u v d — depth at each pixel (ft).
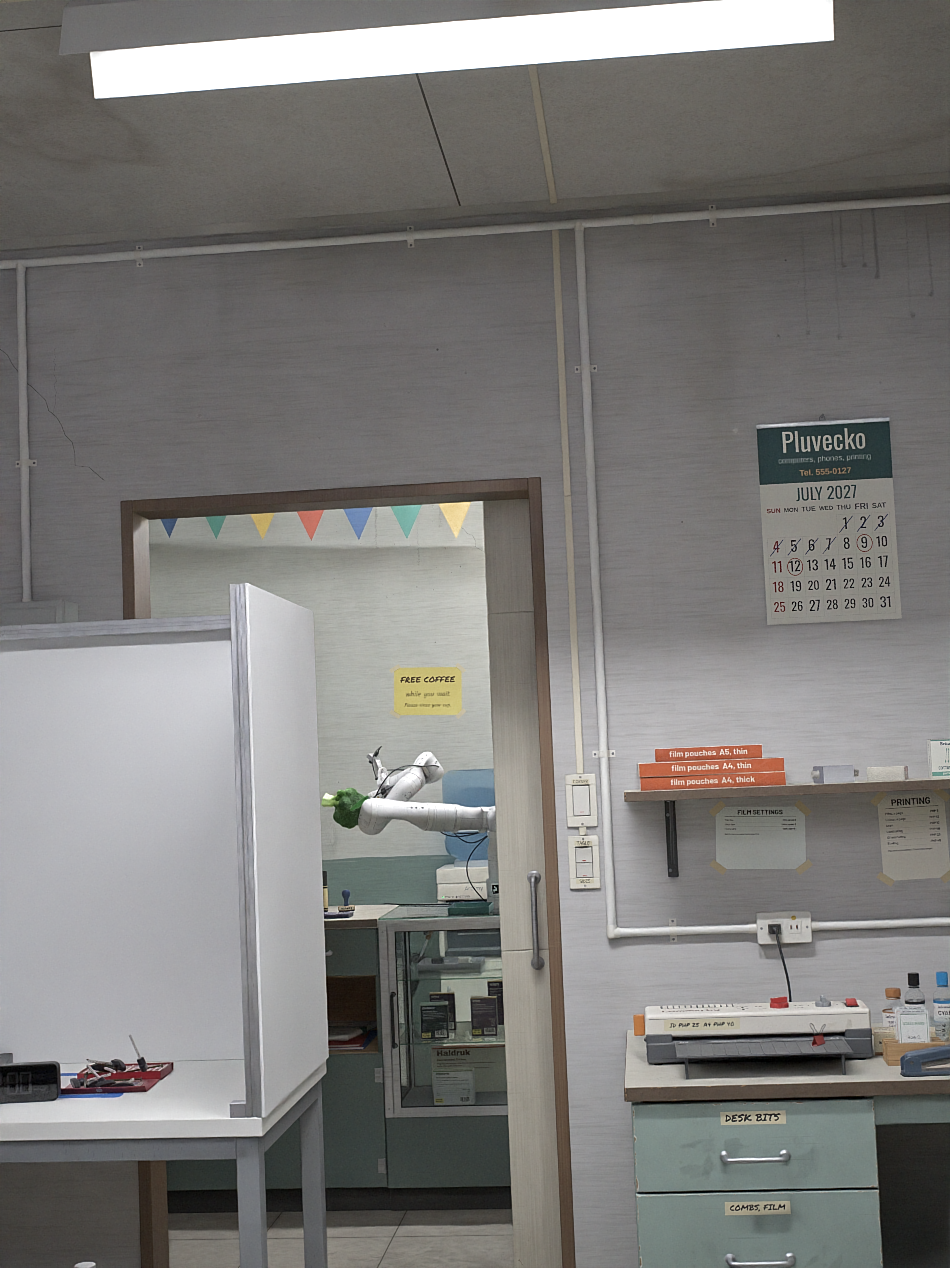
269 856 10.451
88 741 12.337
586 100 11.011
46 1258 12.786
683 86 10.843
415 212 13.034
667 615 12.689
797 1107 10.245
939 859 12.369
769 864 12.483
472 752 24.331
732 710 12.593
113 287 13.283
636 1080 10.530
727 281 12.825
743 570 12.659
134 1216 12.746
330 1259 15.758
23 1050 12.222
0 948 12.292
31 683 12.411
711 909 12.503
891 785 11.670
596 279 12.922
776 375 12.739
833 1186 10.192
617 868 12.590
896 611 12.489
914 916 12.361
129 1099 10.727
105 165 11.815
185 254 13.190
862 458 12.606
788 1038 10.947
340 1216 17.264
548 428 12.875
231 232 13.162
